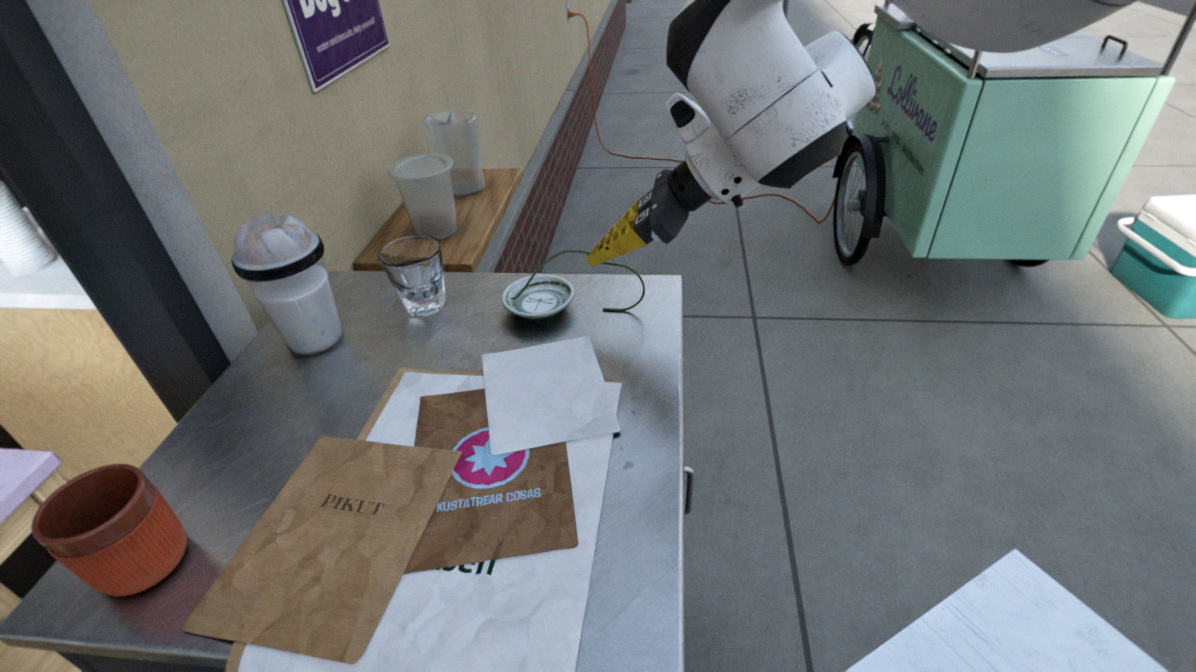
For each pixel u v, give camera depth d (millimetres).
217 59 805
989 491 1693
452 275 883
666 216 634
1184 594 1433
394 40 1312
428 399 669
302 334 725
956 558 1539
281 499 572
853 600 1466
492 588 490
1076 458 1768
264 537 540
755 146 510
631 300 810
